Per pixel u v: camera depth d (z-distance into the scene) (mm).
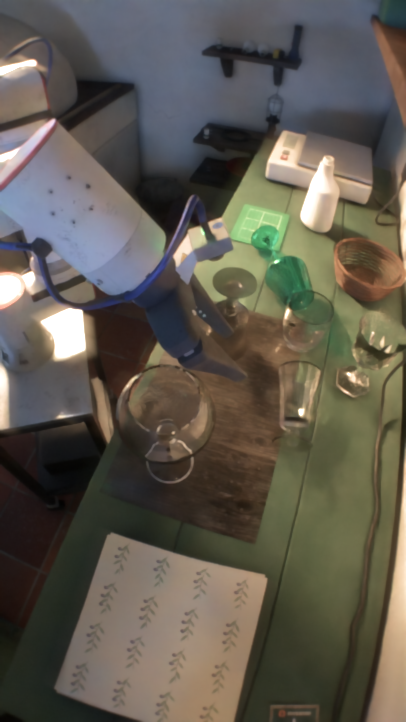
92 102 1615
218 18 1489
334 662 455
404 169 887
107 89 1782
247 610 487
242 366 736
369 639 473
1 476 1455
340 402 703
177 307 349
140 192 2264
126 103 1846
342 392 716
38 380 899
